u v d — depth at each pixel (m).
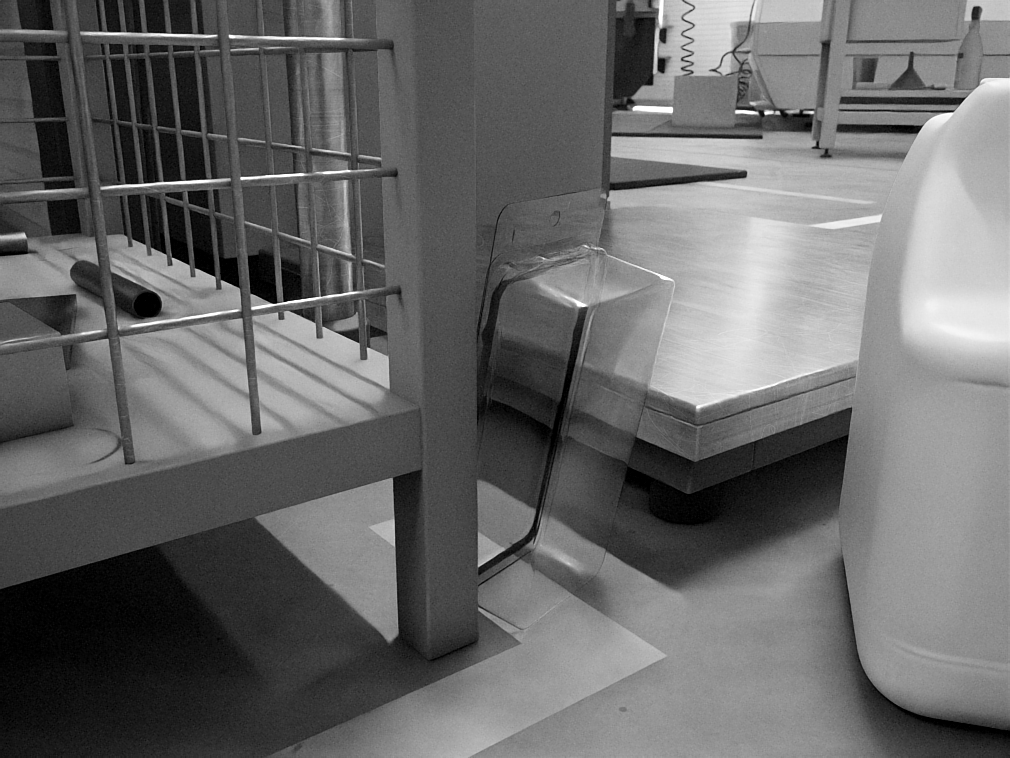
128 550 0.343
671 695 0.423
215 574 0.524
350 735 0.396
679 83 4.503
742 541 0.563
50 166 0.895
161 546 0.555
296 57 0.621
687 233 1.060
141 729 0.400
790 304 0.735
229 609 0.490
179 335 0.517
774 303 0.738
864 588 0.412
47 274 0.671
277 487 0.374
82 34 0.304
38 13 0.828
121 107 0.887
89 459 0.351
